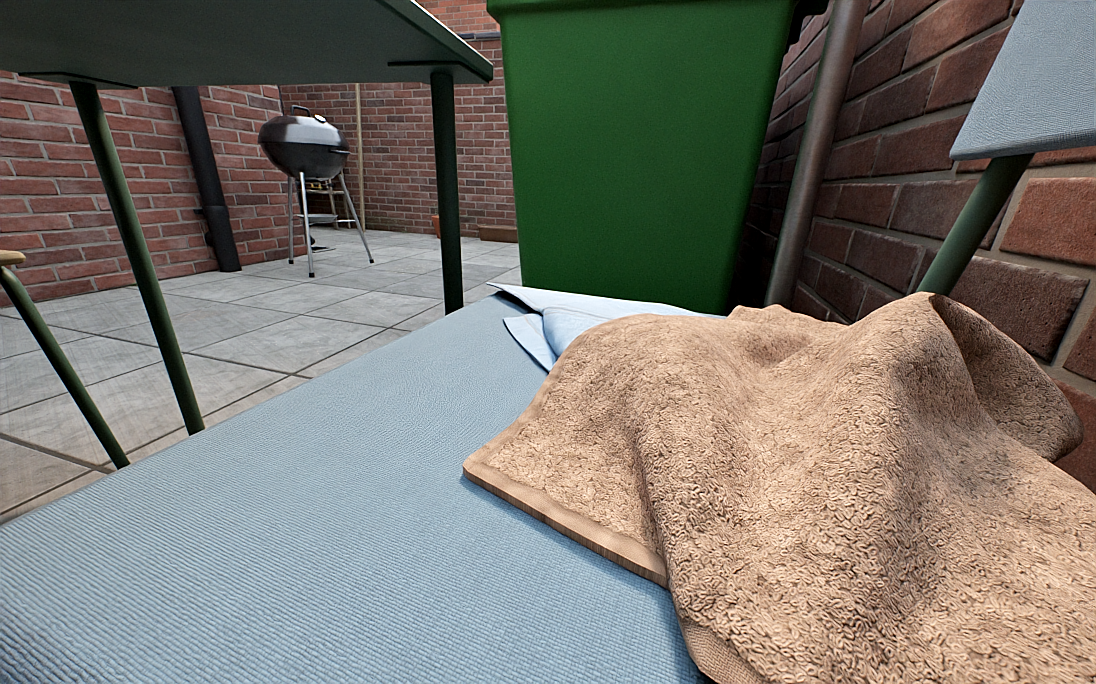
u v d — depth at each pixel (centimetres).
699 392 15.0
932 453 12.6
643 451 14.0
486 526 13.6
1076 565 10.2
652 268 94.1
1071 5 21.1
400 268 273.2
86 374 118.1
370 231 455.3
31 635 10.0
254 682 9.2
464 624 10.6
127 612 10.6
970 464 13.2
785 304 71.8
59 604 10.7
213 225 234.1
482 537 13.2
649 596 11.5
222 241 238.3
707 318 23.7
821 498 11.1
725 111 79.0
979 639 8.8
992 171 25.6
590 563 12.4
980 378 18.2
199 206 234.6
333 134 232.3
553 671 9.6
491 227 404.8
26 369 119.8
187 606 10.7
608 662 9.8
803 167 64.5
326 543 12.7
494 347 28.3
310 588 11.3
